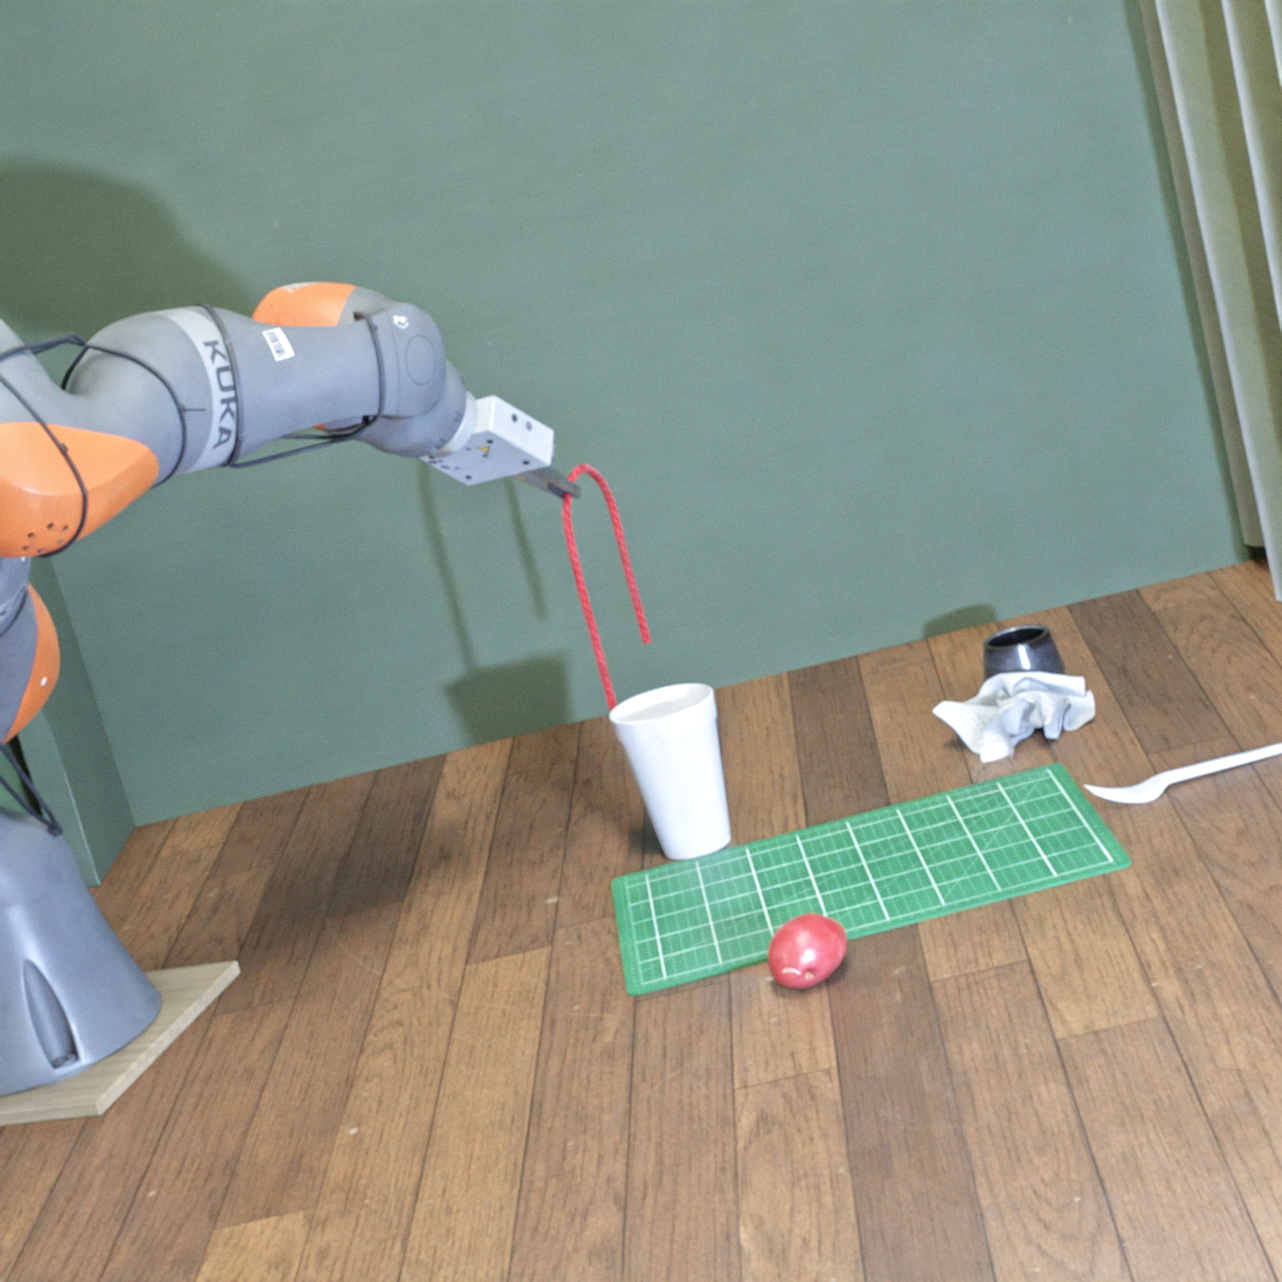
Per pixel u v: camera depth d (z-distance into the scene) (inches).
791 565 122.69
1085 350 119.90
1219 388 118.61
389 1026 94.23
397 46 117.00
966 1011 83.29
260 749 125.43
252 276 119.71
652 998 90.64
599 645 104.48
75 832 118.31
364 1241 78.53
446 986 96.54
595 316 119.90
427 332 92.78
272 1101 90.39
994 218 118.46
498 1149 82.26
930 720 111.76
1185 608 117.77
